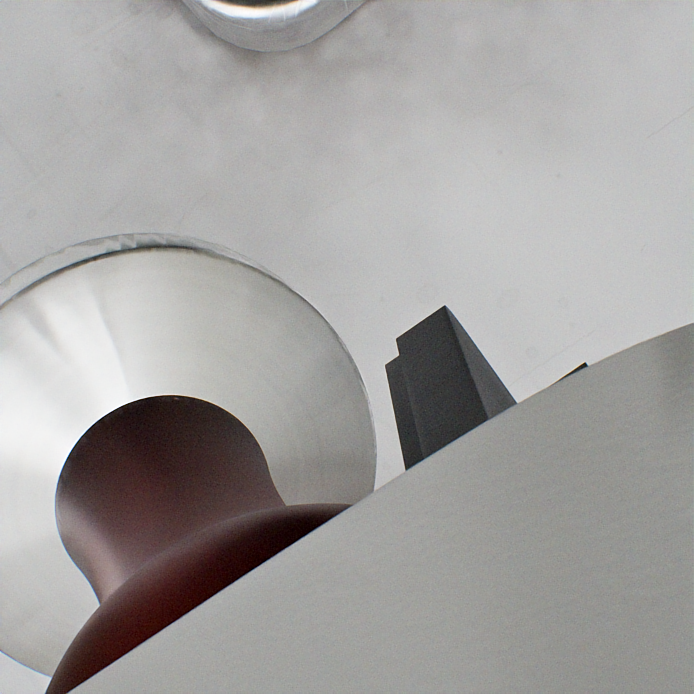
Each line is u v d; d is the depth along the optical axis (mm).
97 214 270
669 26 270
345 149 270
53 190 271
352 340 266
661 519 51
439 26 271
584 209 267
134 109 272
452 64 271
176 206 270
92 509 179
